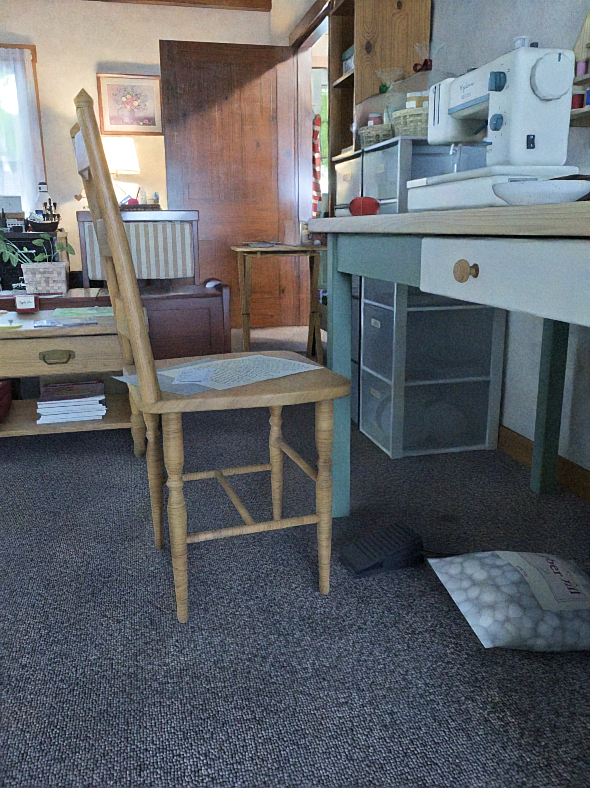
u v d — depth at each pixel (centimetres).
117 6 507.0
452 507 178.4
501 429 222.1
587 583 122.6
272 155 475.2
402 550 143.9
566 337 176.1
